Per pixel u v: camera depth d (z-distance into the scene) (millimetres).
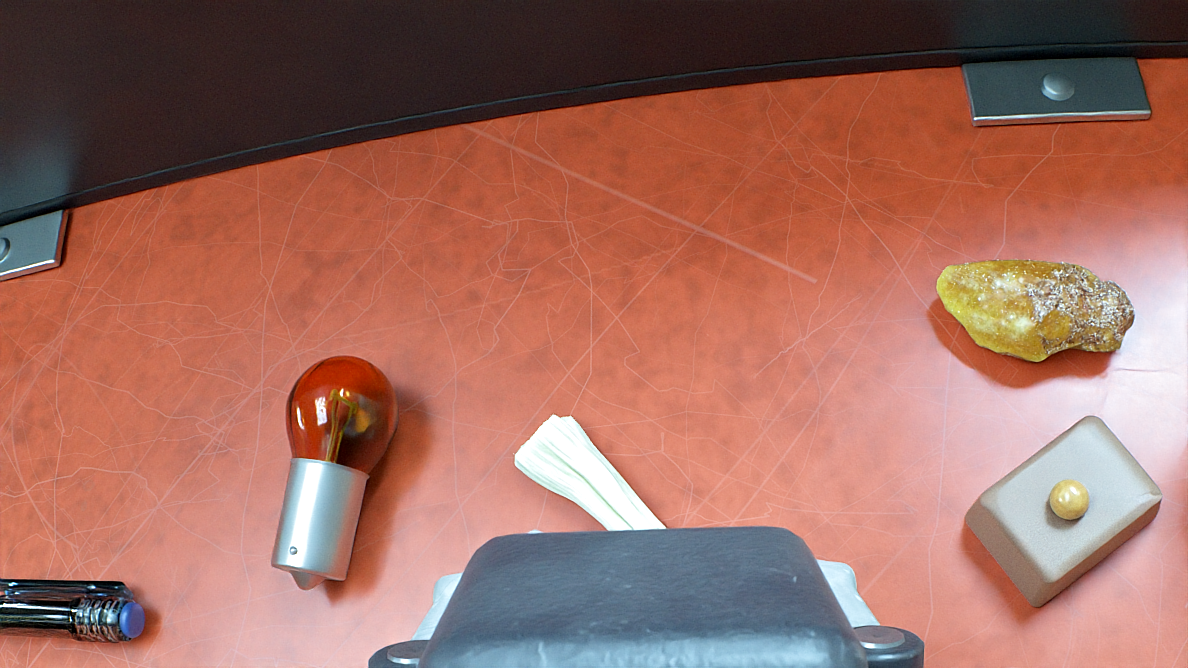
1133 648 206
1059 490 197
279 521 225
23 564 250
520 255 244
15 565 251
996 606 212
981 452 219
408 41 224
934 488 219
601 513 222
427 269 247
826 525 221
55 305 265
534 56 232
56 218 267
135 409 253
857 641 58
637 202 242
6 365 264
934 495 219
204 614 239
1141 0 211
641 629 58
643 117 247
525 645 57
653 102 247
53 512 252
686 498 227
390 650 143
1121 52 228
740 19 222
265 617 236
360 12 213
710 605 61
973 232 228
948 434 221
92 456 253
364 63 229
